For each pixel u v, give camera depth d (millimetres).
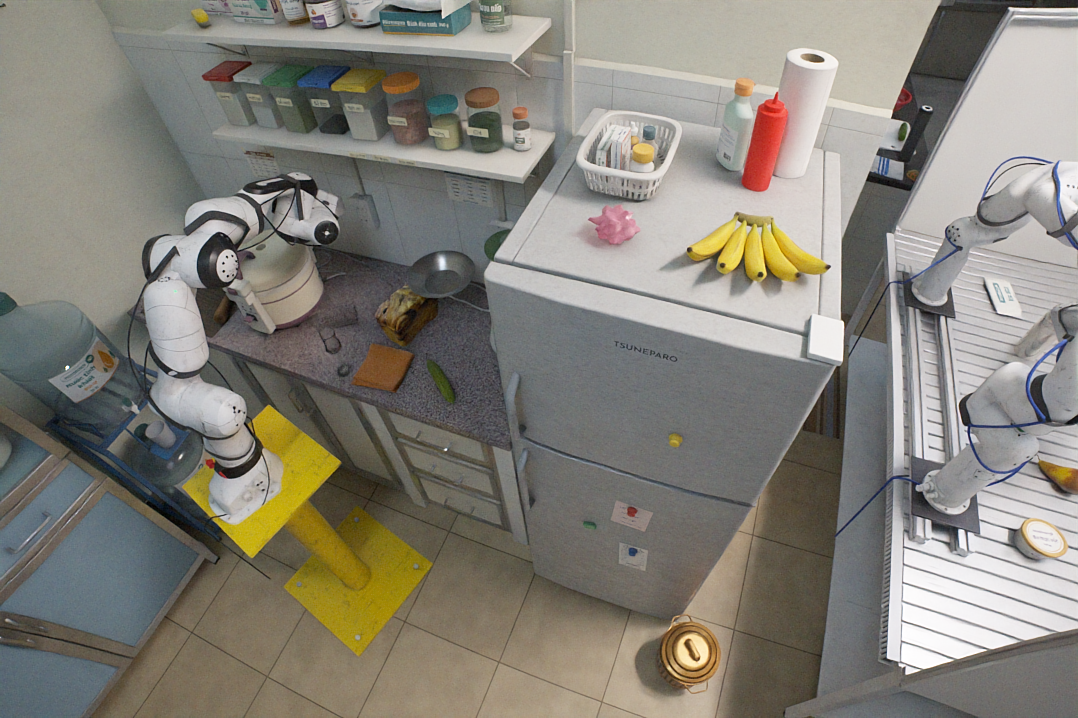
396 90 1262
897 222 2018
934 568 1228
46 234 1633
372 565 2157
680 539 1344
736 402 882
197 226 1093
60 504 1477
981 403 1107
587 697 1833
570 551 1687
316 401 1923
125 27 1631
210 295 1981
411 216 1818
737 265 892
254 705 1835
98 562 1632
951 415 1452
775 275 856
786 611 1974
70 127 1619
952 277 1628
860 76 1022
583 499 1364
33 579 1454
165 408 1146
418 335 1800
